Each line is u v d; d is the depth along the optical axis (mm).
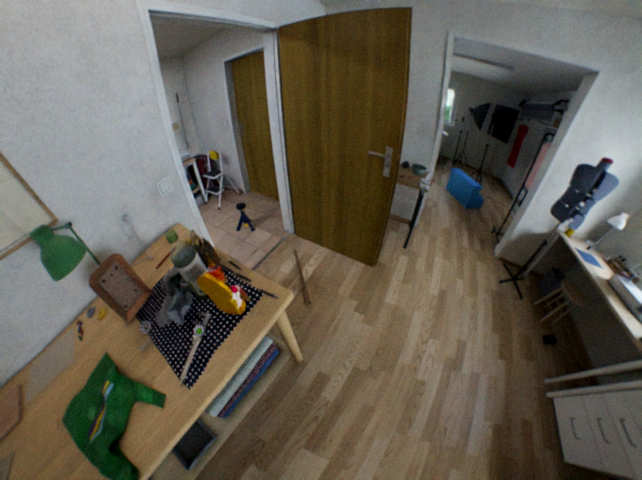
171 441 228
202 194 2692
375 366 1124
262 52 1400
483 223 2225
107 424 200
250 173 2679
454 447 562
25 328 234
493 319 1193
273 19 773
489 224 2206
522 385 693
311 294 1608
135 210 663
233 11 557
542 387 618
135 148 561
